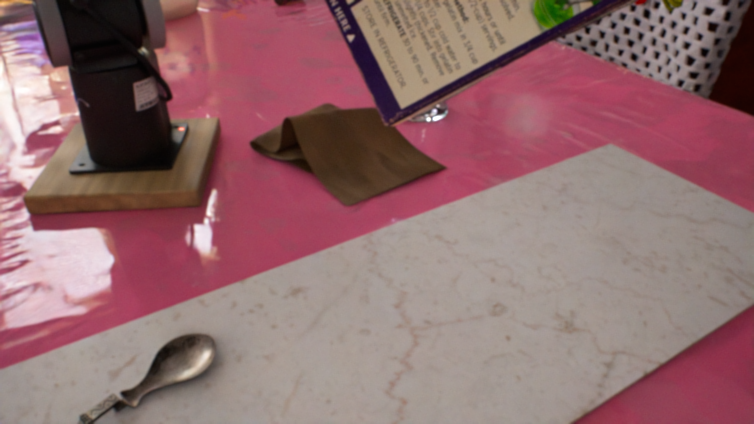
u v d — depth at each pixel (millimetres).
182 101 742
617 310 435
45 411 365
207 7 1067
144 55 552
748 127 648
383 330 420
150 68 541
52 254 497
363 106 727
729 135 643
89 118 545
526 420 359
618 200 552
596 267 475
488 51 168
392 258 485
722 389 380
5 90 775
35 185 549
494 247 496
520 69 811
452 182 586
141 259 491
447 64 173
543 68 806
